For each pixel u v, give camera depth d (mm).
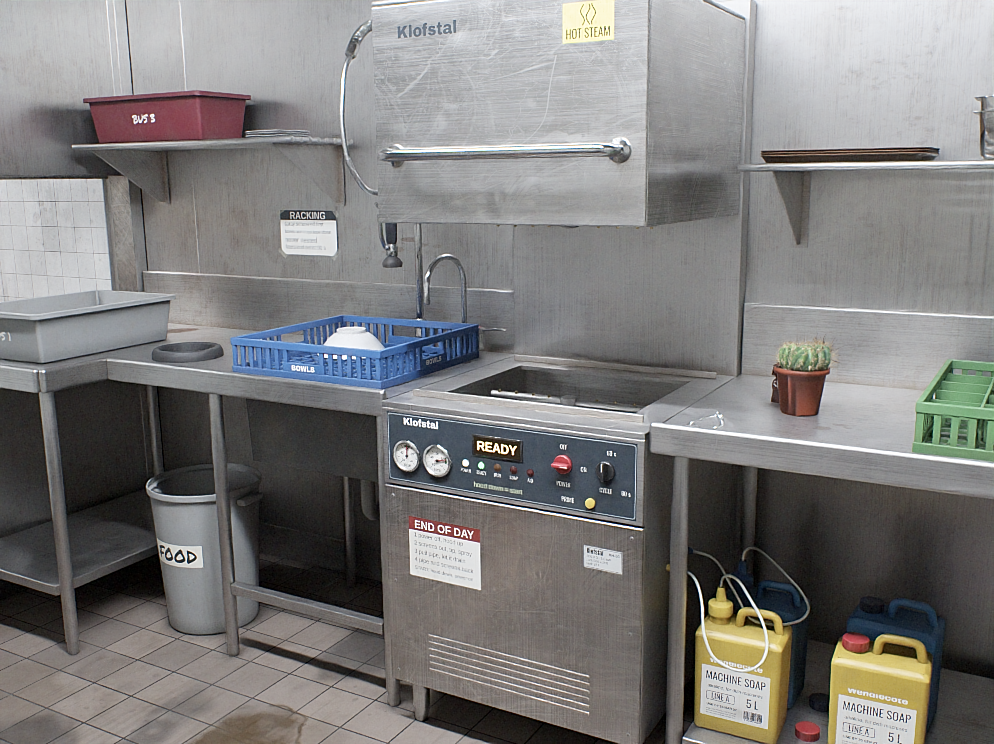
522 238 2809
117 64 3489
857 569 2563
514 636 2259
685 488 2056
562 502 2130
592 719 2194
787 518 2632
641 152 1900
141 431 3730
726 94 2309
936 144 2291
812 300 2496
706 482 2420
